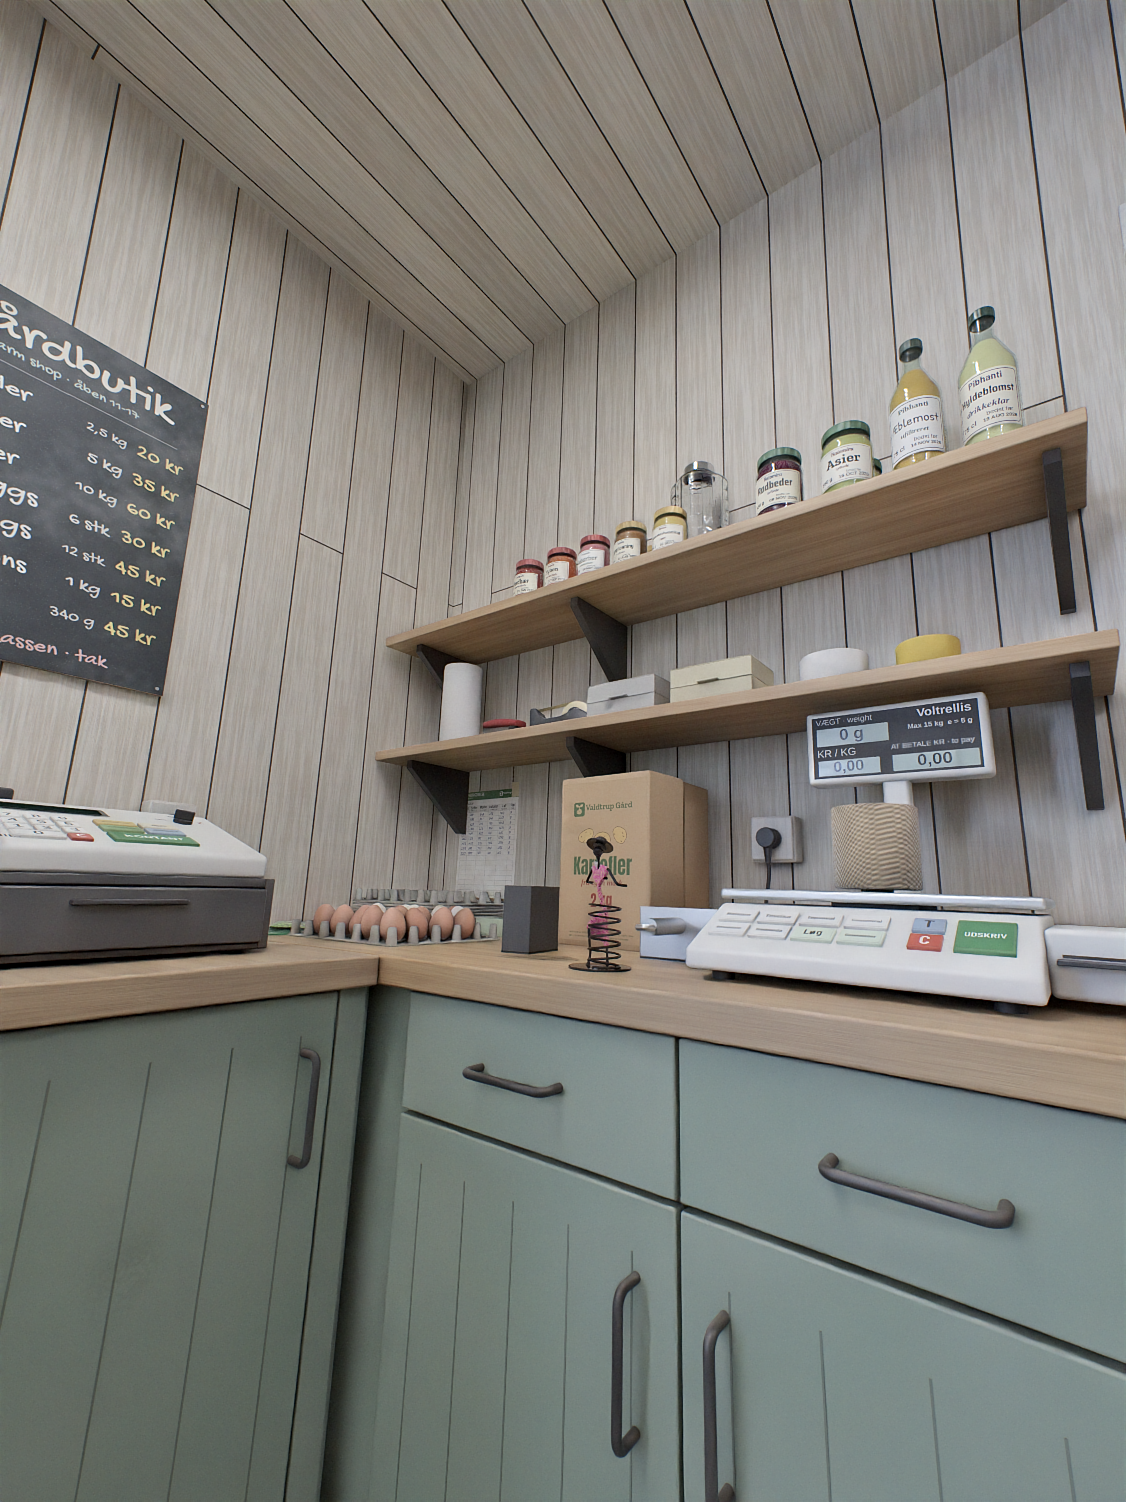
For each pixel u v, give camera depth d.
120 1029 0.677
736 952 0.727
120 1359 0.654
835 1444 0.515
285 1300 0.782
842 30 1.265
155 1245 0.684
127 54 1.338
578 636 1.633
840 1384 0.519
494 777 1.746
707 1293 0.590
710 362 1.564
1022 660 0.860
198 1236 0.716
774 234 1.520
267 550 1.526
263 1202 0.772
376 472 1.805
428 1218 0.800
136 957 0.823
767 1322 0.557
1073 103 1.185
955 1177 0.498
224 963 0.782
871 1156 0.533
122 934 0.768
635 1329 0.623
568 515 1.758
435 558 1.948
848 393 1.337
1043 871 1.002
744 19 1.252
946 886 1.074
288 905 1.477
